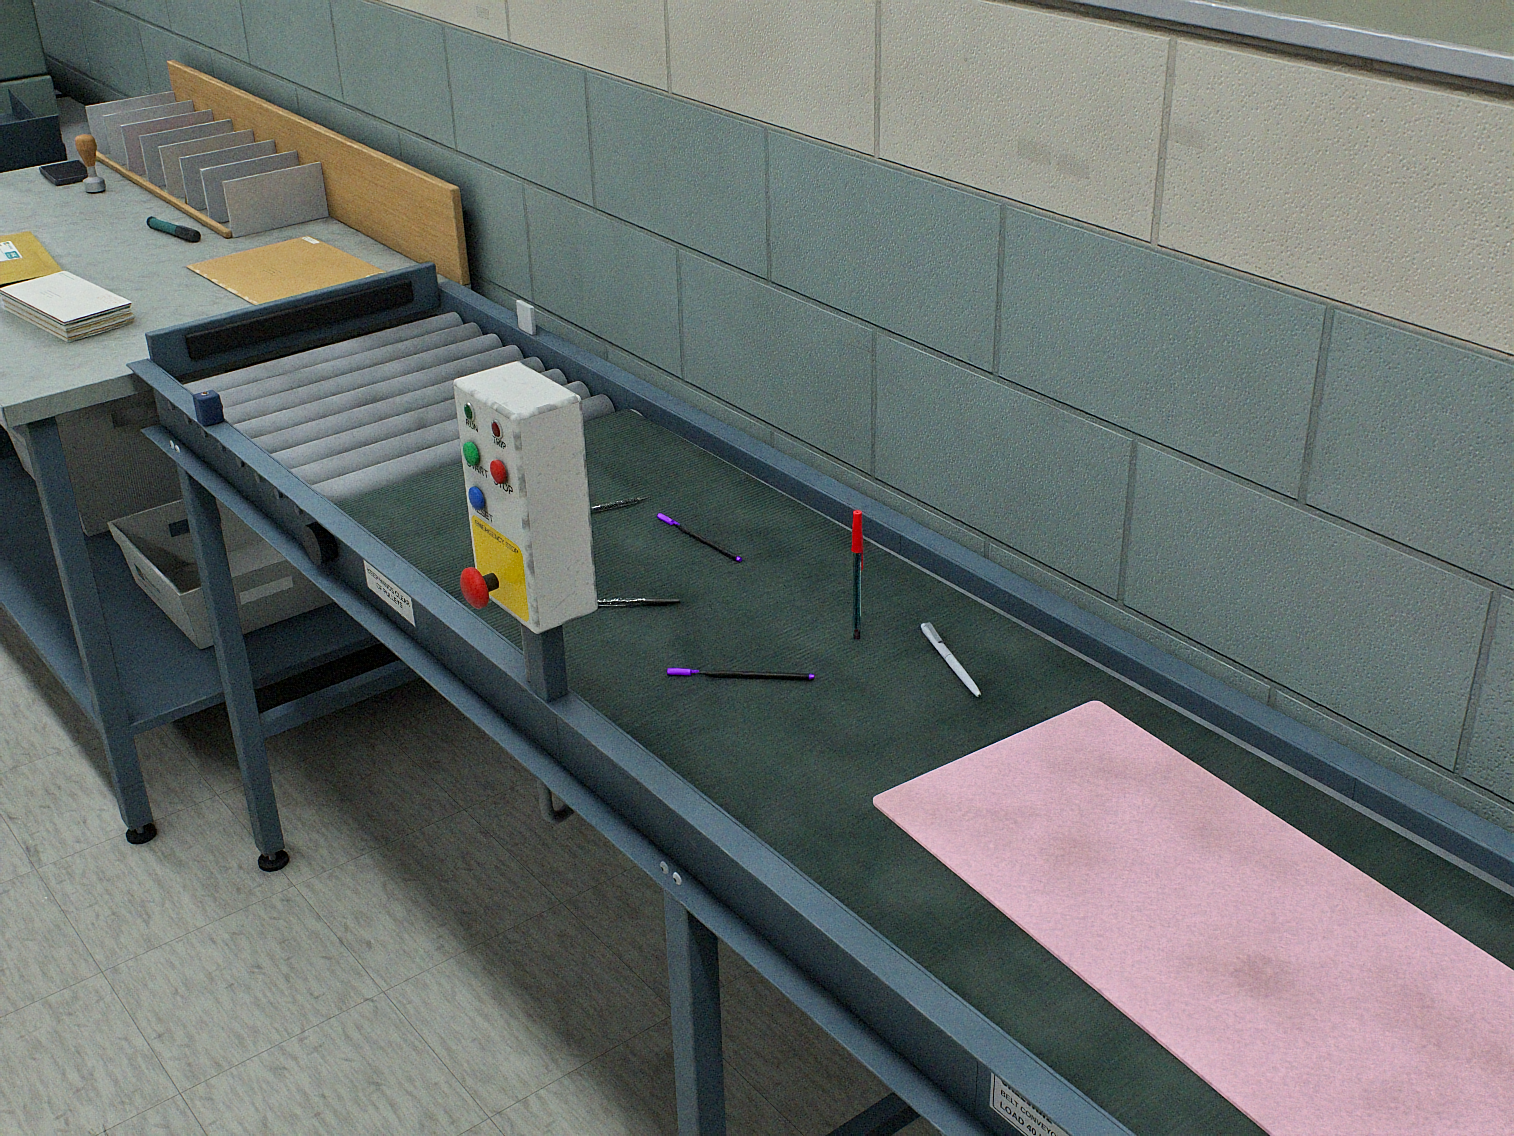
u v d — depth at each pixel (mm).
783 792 1553
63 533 2518
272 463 2142
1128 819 1501
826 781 1566
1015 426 1872
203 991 2492
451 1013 2440
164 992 2493
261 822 2680
